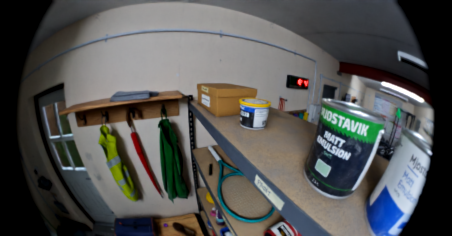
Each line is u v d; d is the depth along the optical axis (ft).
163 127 2.789
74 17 0.848
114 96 1.879
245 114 1.526
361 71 4.643
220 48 3.036
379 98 11.116
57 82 1.288
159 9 2.100
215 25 2.777
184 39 2.623
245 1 2.249
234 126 1.617
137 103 2.577
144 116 2.731
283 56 3.898
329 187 0.548
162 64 2.617
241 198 1.969
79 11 0.810
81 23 1.186
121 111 2.448
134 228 2.485
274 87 4.107
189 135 3.229
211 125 1.637
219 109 1.901
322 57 4.919
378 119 0.337
